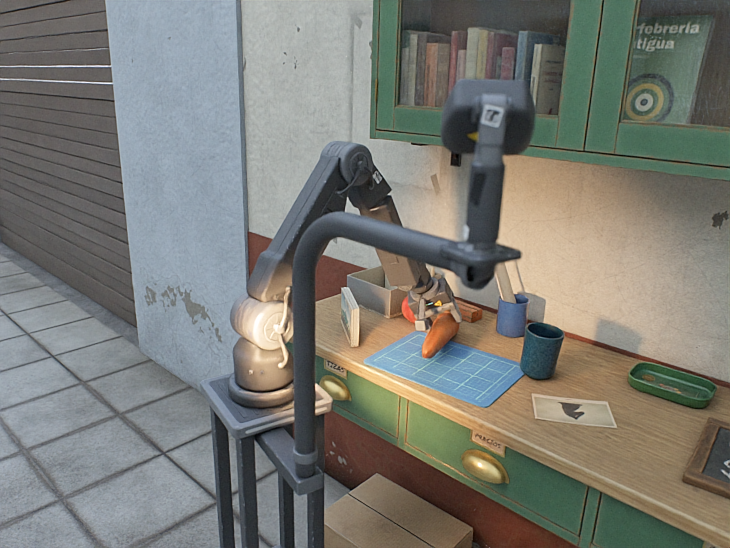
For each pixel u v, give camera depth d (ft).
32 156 13.780
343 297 4.709
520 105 1.790
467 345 4.540
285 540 4.218
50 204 13.534
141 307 10.190
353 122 5.902
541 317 4.894
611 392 3.894
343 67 5.839
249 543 3.471
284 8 6.245
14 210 15.587
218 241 7.999
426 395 3.813
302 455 2.846
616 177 4.228
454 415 3.670
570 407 3.699
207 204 7.996
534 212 4.737
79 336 11.162
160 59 8.062
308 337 2.663
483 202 1.769
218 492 3.817
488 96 1.706
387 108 4.680
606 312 4.493
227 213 7.702
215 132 7.504
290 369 3.434
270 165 6.973
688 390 3.910
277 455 3.061
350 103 5.876
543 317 4.881
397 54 4.517
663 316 4.202
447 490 6.047
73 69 11.122
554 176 4.554
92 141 11.188
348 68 5.796
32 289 13.493
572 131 3.686
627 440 3.369
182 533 6.431
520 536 5.507
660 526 2.968
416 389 3.878
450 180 5.238
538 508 3.475
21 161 14.271
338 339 4.589
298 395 2.757
